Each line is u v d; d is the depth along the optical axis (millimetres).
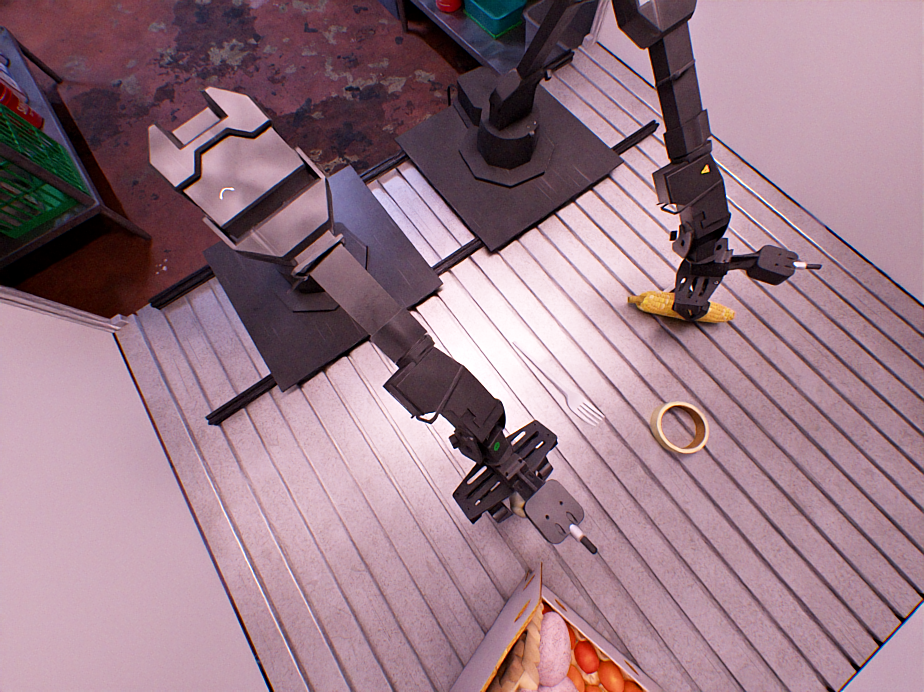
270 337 639
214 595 527
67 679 340
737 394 606
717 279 520
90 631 377
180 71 1880
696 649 506
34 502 405
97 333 648
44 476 430
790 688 490
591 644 492
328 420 619
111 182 1682
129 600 427
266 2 2015
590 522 558
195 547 550
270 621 535
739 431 589
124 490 507
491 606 530
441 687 504
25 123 1300
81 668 353
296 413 624
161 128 246
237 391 650
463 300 675
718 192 435
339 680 511
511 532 558
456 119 770
